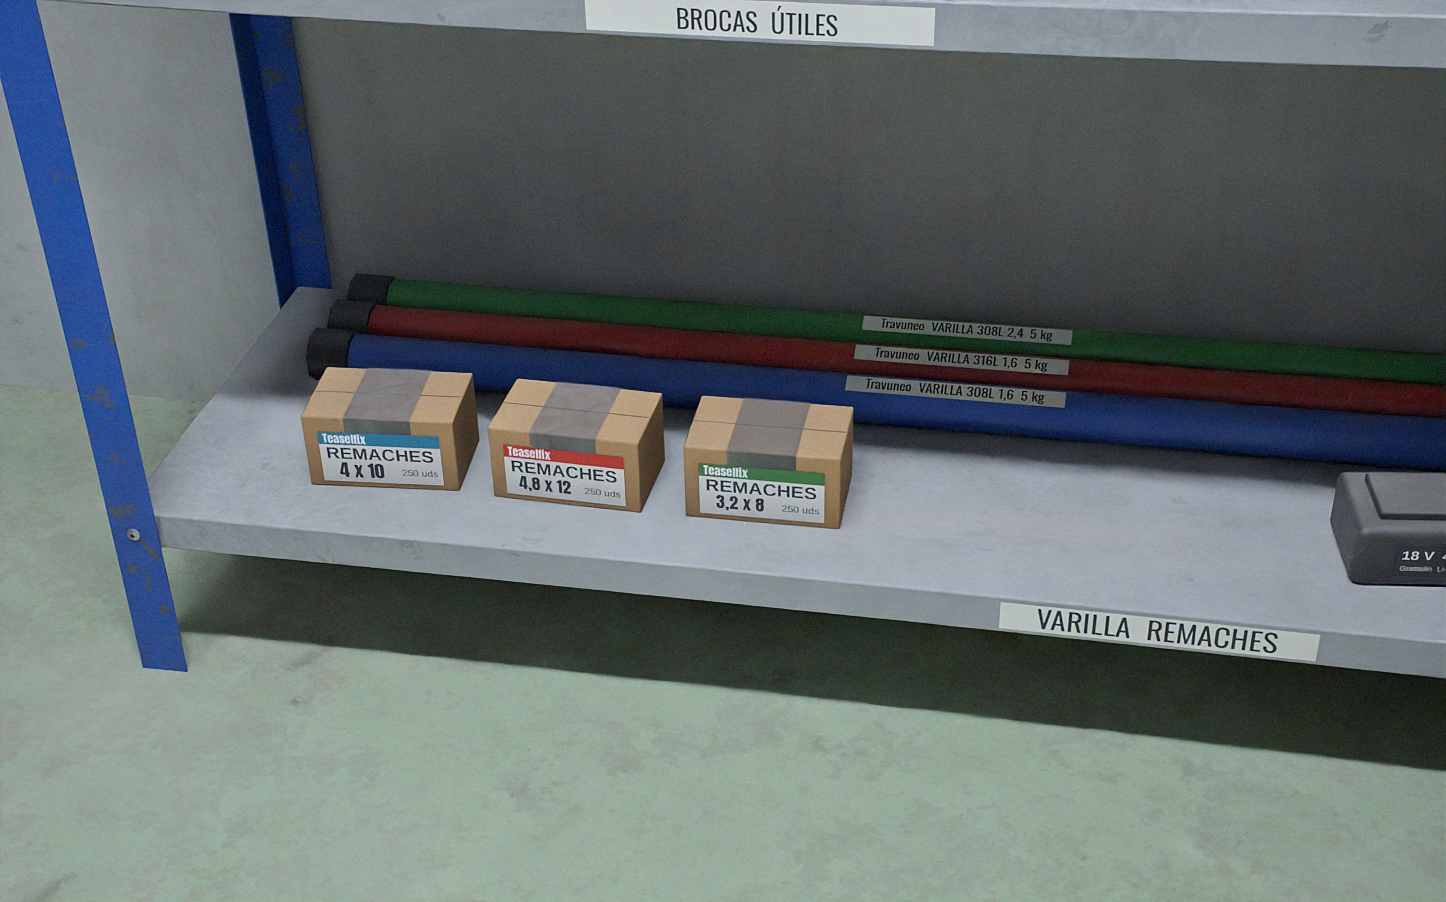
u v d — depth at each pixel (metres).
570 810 1.377
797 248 1.632
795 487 1.390
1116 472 1.455
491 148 1.637
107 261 1.776
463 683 1.494
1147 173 1.537
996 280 1.612
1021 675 1.484
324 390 1.465
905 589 1.348
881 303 1.644
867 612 1.365
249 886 1.328
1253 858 1.325
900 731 1.436
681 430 1.519
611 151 1.617
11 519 1.692
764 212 1.619
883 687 1.477
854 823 1.359
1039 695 1.465
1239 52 1.102
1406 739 1.419
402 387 1.466
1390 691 1.461
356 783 1.407
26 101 1.265
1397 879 1.308
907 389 1.489
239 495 1.461
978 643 1.517
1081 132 1.529
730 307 1.601
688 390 1.519
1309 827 1.348
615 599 1.575
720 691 1.478
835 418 1.415
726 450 1.385
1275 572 1.351
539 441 1.413
